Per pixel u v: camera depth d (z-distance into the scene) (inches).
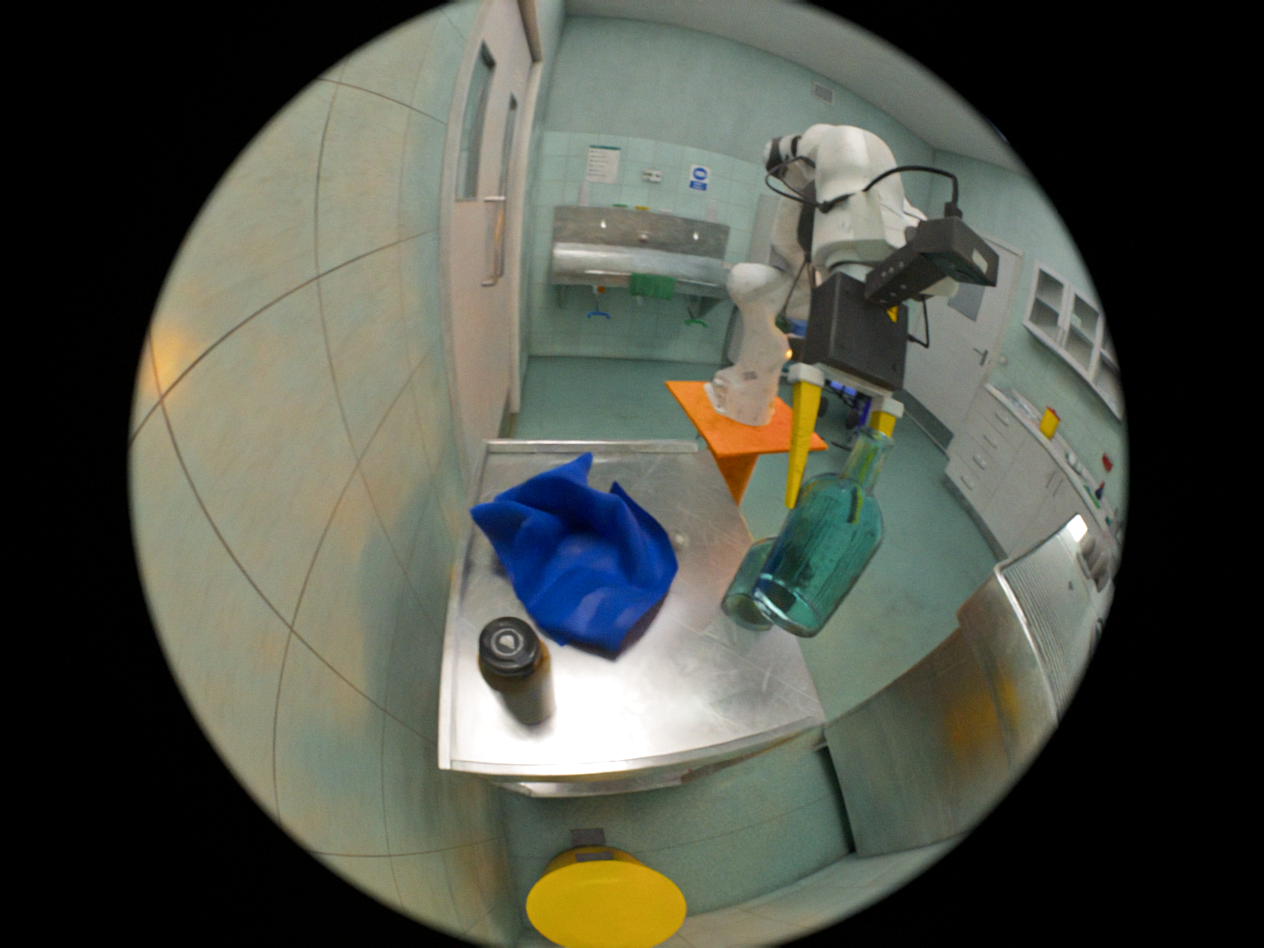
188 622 2.90
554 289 104.60
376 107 6.94
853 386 10.00
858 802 25.12
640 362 121.30
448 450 28.41
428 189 16.16
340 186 7.72
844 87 59.86
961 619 20.75
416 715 15.83
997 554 67.78
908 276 6.90
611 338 117.58
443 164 16.91
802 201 9.85
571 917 11.19
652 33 51.21
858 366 8.98
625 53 56.89
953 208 4.46
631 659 14.94
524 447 24.56
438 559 24.76
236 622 4.87
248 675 4.65
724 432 35.60
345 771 7.33
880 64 32.09
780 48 48.89
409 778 12.15
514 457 24.28
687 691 13.97
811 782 33.15
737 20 38.02
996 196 51.81
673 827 29.34
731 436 35.22
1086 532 24.21
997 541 68.39
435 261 20.68
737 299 30.71
